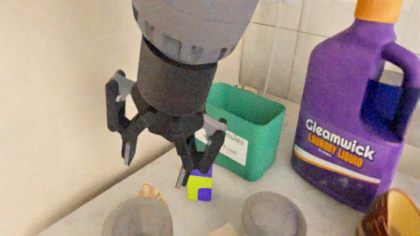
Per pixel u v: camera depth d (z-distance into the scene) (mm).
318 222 390
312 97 428
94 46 390
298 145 470
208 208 399
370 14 354
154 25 175
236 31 184
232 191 434
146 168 470
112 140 460
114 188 422
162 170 468
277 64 681
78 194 432
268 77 691
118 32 417
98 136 435
